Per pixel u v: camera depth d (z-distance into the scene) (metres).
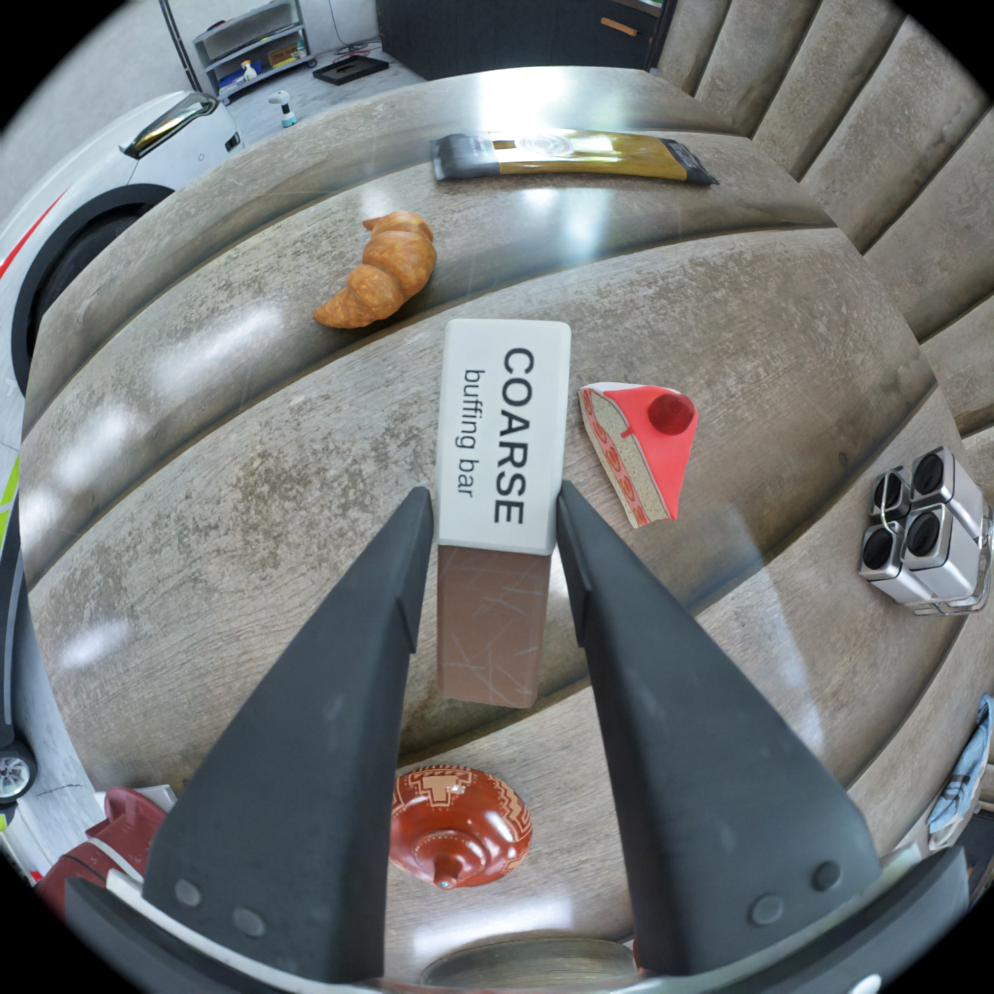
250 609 0.263
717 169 0.397
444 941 0.203
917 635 0.280
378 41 1.876
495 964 0.179
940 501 0.207
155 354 0.302
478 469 0.115
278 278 0.322
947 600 0.201
